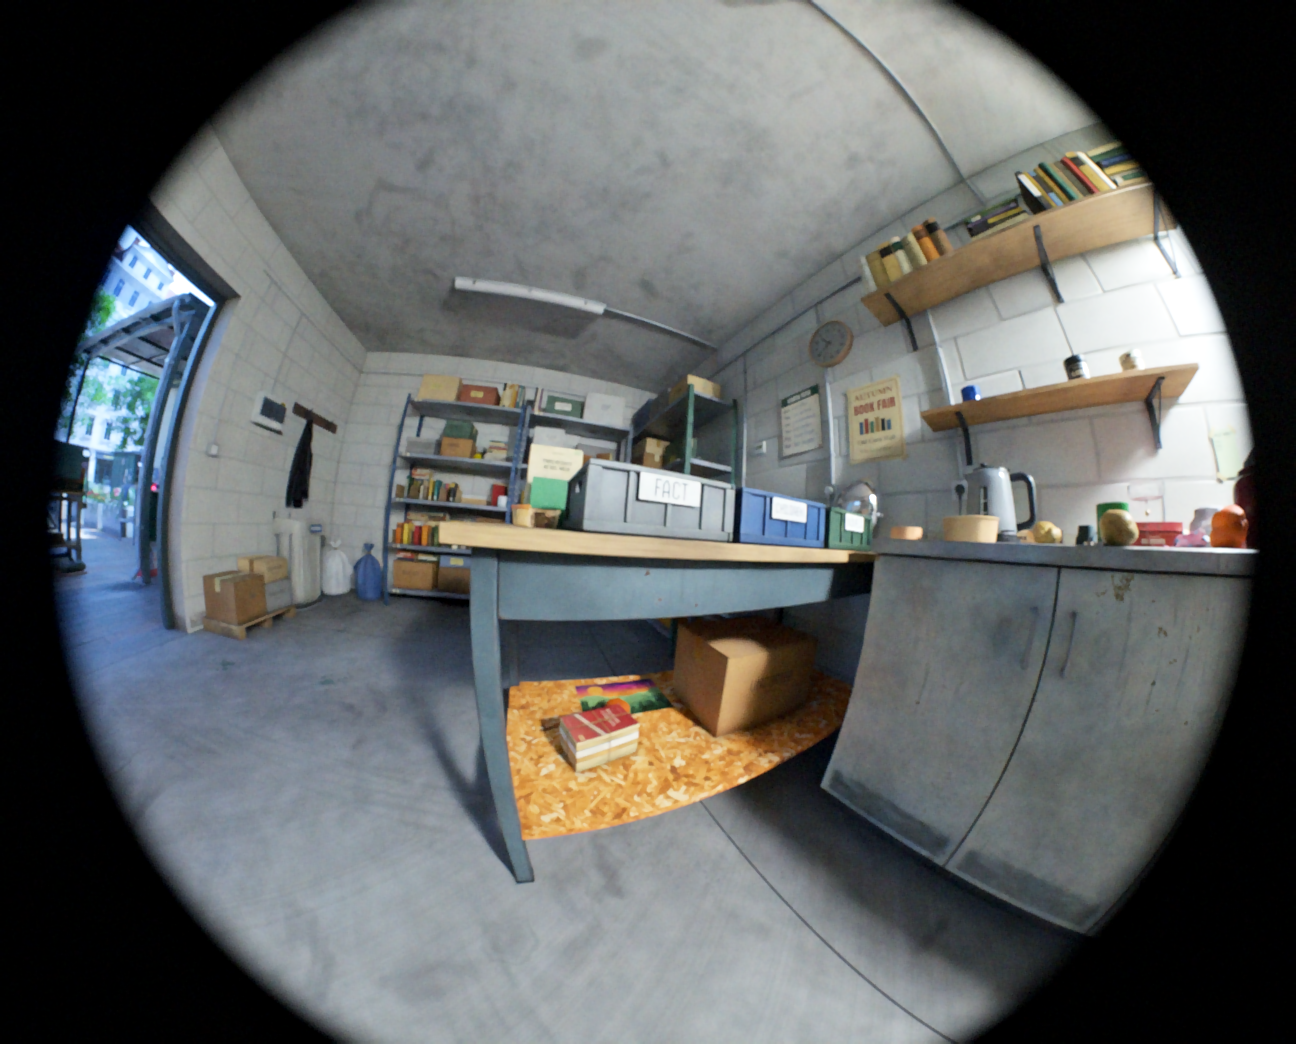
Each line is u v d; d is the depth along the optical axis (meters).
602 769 0.601
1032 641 0.249
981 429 0.651
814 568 0.657
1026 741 0.196
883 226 0.810
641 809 0.478
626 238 1.269
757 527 0.593
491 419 2.596
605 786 0.541
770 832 0.532
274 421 0.997
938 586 0.459
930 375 0.819
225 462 0.648
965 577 0.404
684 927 0.272
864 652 0.607
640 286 1.699
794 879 0.364
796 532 0.644
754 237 1.163
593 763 0.602
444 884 0.265
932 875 0.225
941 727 0.373
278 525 1.128
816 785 0.694
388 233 0.857
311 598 1.381
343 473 2.021
